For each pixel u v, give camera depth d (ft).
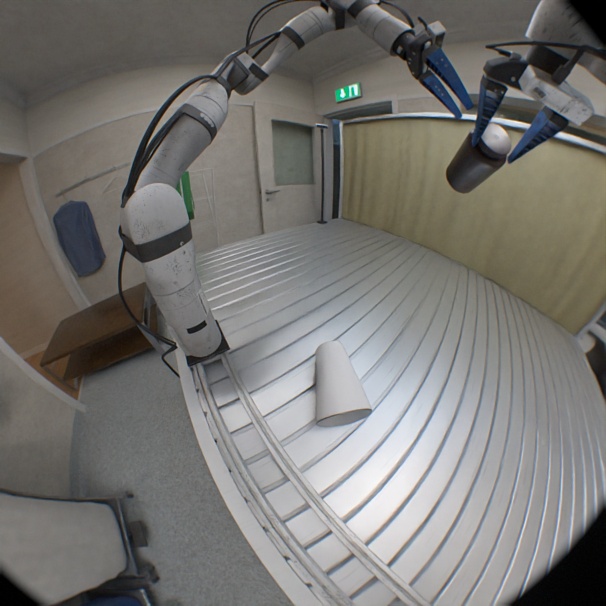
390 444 0.503
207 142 0.740
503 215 1.020
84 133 1.869
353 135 2.930
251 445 0.621
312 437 0.642
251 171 5.563
